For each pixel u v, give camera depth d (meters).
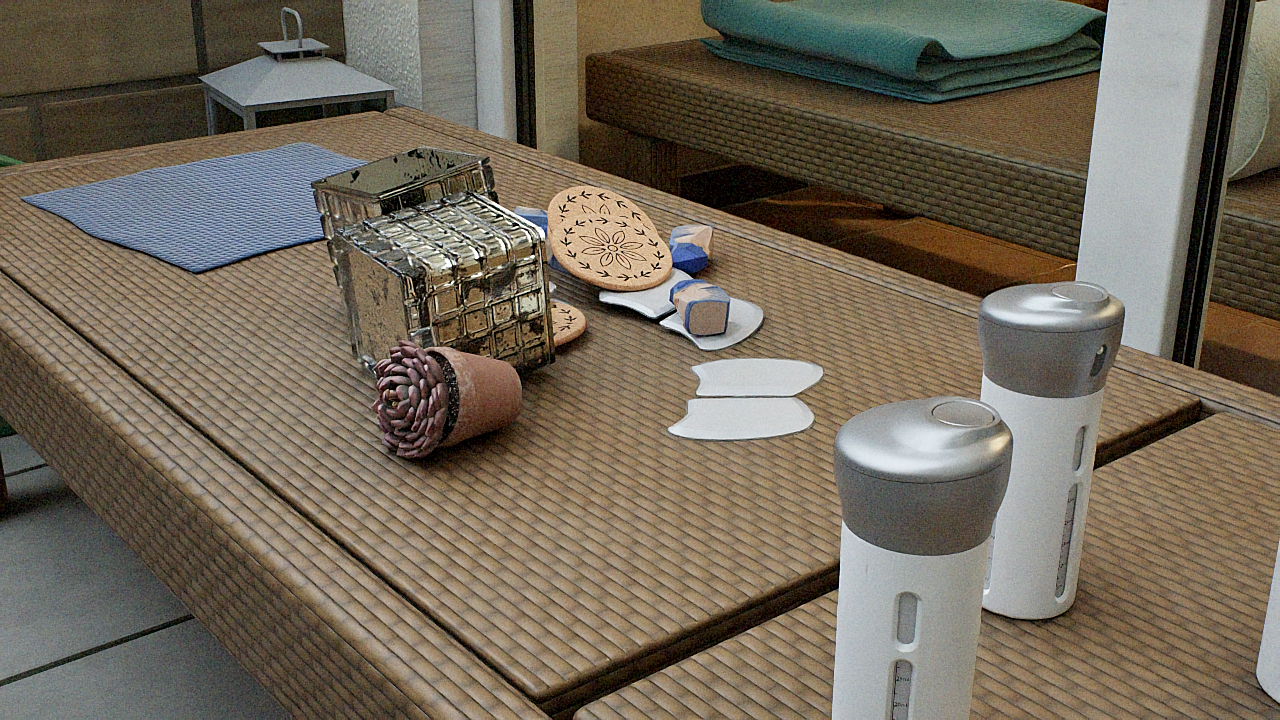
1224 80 1.149
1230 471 0.883
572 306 1.148
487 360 0.911
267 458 0.895
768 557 0.785
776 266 1.243
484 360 0.908
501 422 0.913
